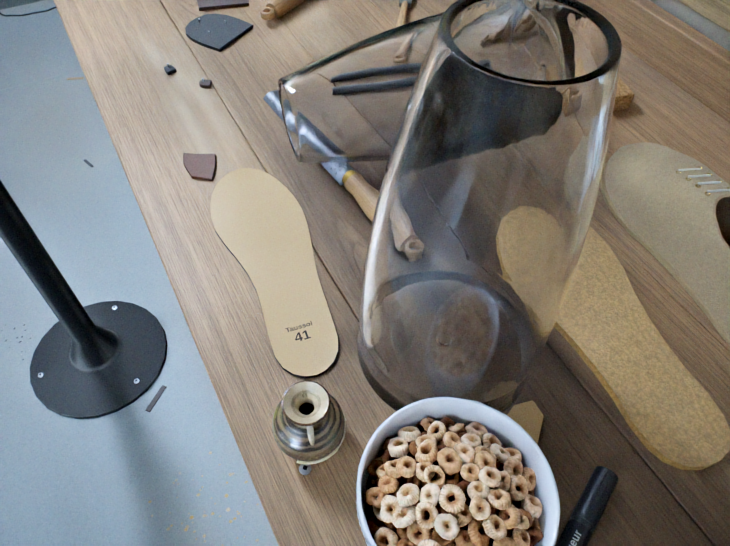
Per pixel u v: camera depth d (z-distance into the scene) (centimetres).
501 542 35.1
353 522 42.7
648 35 76.9
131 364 146.8
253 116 70.5
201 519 127.6
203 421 141.1
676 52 74.2
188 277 55.8
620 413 48.2
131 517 127.6
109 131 68.4
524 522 36.3
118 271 167.9
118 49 78.5
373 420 47.4
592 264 56.5
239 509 129.0
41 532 125.4
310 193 62.8
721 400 49.1
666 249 56.8
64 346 149.0
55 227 177.6
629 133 69.9
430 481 37.0
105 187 188.2
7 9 251.9
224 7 85.1
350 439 46.4
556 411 48.2
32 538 124.6
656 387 48.7
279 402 43.9
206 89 73.6
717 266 52.0
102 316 155.4
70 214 180.9
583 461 45.7
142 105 71.4
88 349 141.1
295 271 56.1
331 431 42.3
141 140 67.5
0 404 142.8
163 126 69.1
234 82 74.5
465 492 37.1
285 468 44.9
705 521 43.2
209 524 127.0
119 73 75.3
